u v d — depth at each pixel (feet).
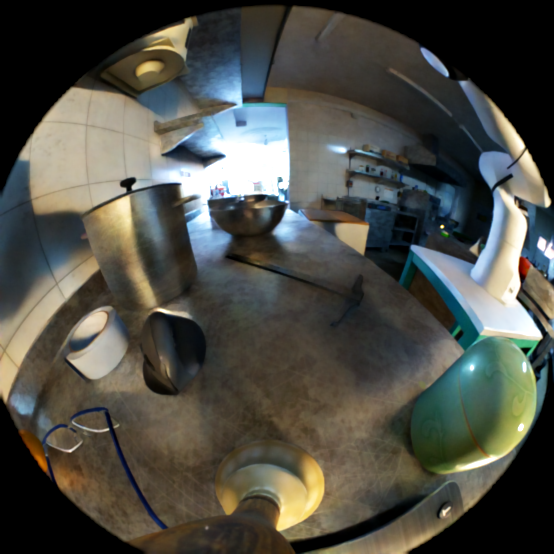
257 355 0.579
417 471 0.168
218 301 0.846
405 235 10.058
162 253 0.728
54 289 0.477
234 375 0.511
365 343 0.592
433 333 0.575
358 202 7.452
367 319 0.700
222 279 1.033
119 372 0.458
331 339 0.624
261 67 2.332
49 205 0.307
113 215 0.470
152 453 0.253
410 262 1.388
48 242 0.384
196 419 0.375
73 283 0.671
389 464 0.224
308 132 6.638
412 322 0.653
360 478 0.215
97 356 0.394
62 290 0.556
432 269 0.988
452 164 6.815
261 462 0.204
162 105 1.203
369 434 0.317
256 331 0.675
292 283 0.967
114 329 0.501
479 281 0.707
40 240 0.305
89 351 0.361
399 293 0.853
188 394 0.441
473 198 8.734
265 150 21.631
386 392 0.414
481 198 7.487
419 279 3.830
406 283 1.523
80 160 0.434
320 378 0.492
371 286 0.922
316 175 8.318
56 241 0.461
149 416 0.351
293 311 0.769
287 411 0.409
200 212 3.988
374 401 0.399
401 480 0.167
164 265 0.759
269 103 5.351
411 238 9.226
